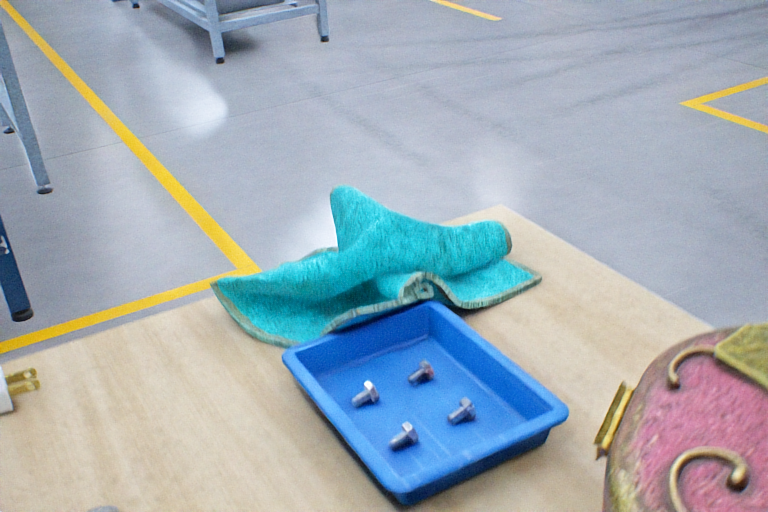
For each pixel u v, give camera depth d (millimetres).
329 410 428
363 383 476
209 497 413
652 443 304
